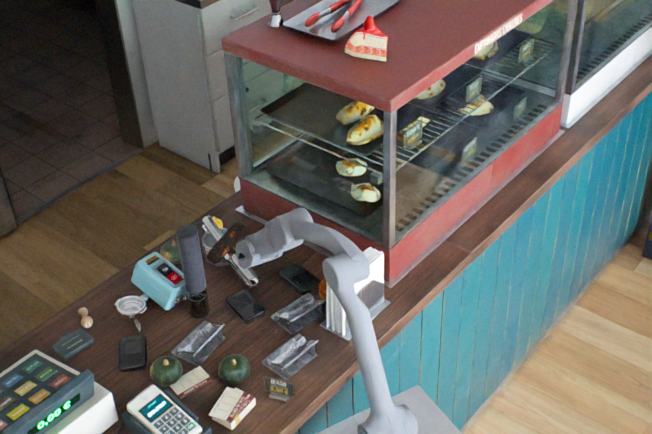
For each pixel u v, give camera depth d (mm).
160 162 4383
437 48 2104
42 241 3912
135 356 2053
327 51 2117
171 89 4191
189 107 4165
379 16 2263
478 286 2500
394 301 2187
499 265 2568
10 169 4393
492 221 2427
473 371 2729
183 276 2183
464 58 2105
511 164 2571
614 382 3114
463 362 2631
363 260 1676
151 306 2212
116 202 4126
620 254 3668
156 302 2184
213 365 2041
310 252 2355
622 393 3073
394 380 2285
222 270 2311
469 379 2727
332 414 2078
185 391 1980
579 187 2873
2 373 1996
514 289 2747
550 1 2363
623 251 3683
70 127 4696
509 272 2655
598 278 3555
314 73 2038
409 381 2367
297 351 2042
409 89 1959
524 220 2595
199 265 2076
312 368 2020
